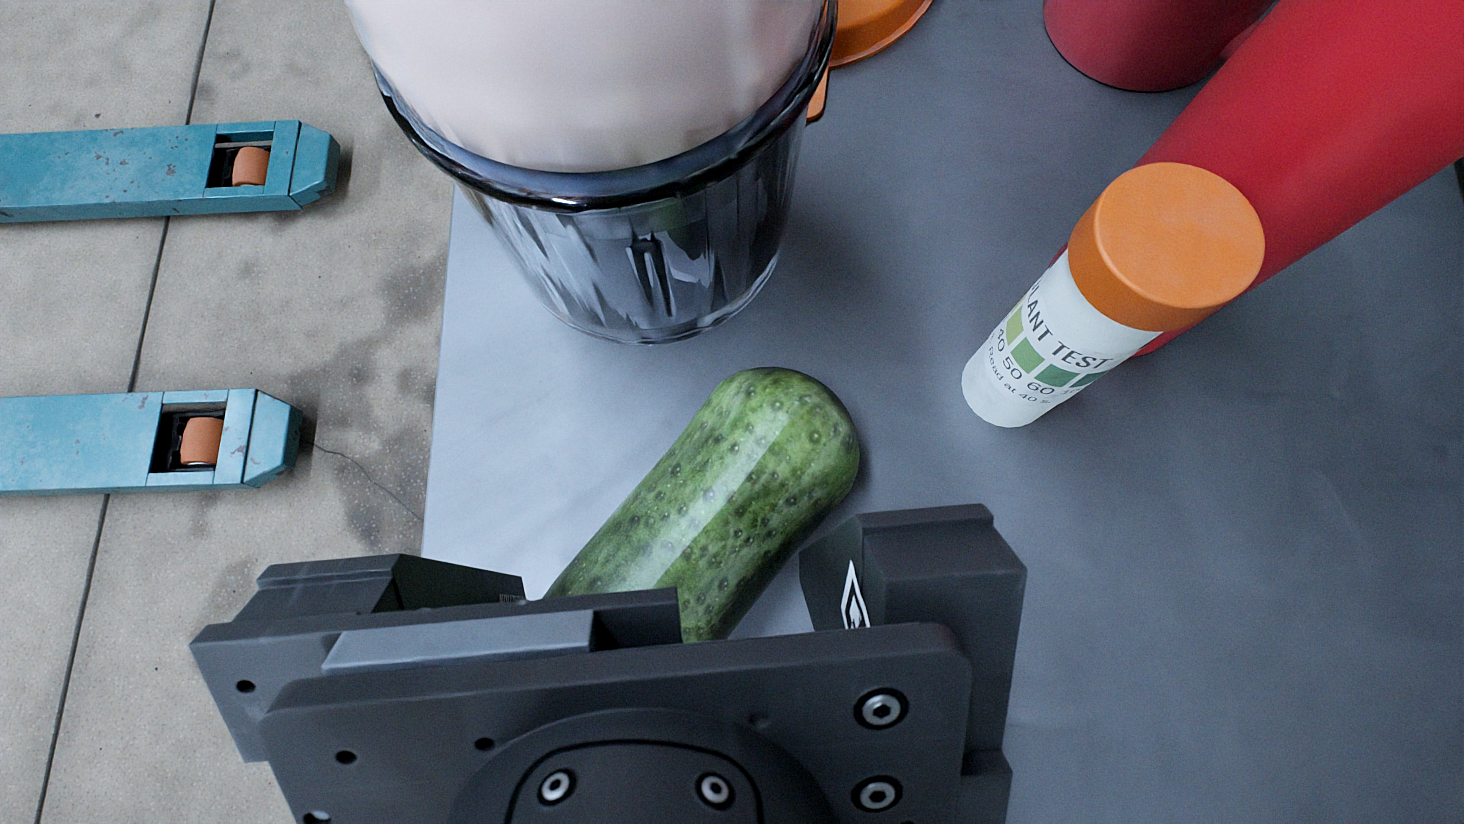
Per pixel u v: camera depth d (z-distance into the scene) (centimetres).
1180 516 24.7
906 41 30.8
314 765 10.1
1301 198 16.7
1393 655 23.2
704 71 14.2
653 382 26.9
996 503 25.1
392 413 120.9
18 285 131.1
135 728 108.5
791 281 27.9
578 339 27.6
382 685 10.0
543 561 25.2
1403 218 27.5
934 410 26.2
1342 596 23.8
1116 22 27.3
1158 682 23.3
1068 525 24.8
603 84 13.7
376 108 138.7
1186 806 22.3
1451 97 13.4
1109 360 19.2
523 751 9.8
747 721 10.2
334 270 129.1
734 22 13.6
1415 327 26.3
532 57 13.0
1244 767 22.5
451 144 16.7
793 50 15.8
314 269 129.3
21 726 109.3
